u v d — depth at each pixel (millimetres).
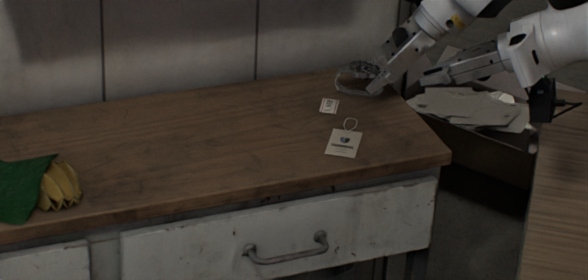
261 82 2104
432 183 1960
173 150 1914
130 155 1896
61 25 1950
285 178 1864
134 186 1827
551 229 2036
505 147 3261
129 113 1999
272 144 1942
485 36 4013
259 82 2104
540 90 1918
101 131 1949
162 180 1844
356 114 2031
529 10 4190
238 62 2100
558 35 1857
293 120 2006
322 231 1923
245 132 1968
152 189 1823
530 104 1916
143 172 1859
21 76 1967
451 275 2959
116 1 1964
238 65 2102
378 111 2043
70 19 1950
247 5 2053
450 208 3192
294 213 1888
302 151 1929
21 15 1917
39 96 1995
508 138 3391
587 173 2183
